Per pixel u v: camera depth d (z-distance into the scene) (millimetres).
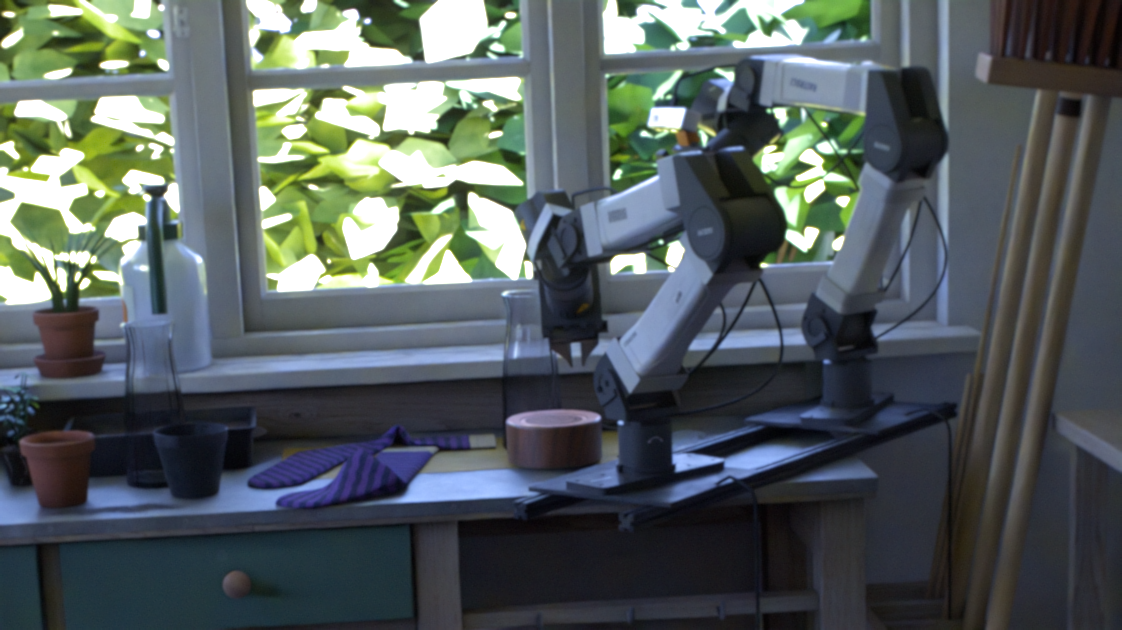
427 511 2818
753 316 3344
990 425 3005
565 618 2890
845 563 2880
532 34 3288
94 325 3217
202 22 3212
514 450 2974
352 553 2840
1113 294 3299
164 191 3173
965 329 3260
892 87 2911
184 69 3277
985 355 3312
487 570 3352
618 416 2710
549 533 3344
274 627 2876
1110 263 3289
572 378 3254
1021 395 2891
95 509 2856
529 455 2956
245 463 3058
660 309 2641
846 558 2878
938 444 3339
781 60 3055
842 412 3055
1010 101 3229
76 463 2860
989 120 3233
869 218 2991
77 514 2832
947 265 3279
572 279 2783
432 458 3068
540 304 2890
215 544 2829
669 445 2728
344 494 2819
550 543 3347
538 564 3354
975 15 3199
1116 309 3305
